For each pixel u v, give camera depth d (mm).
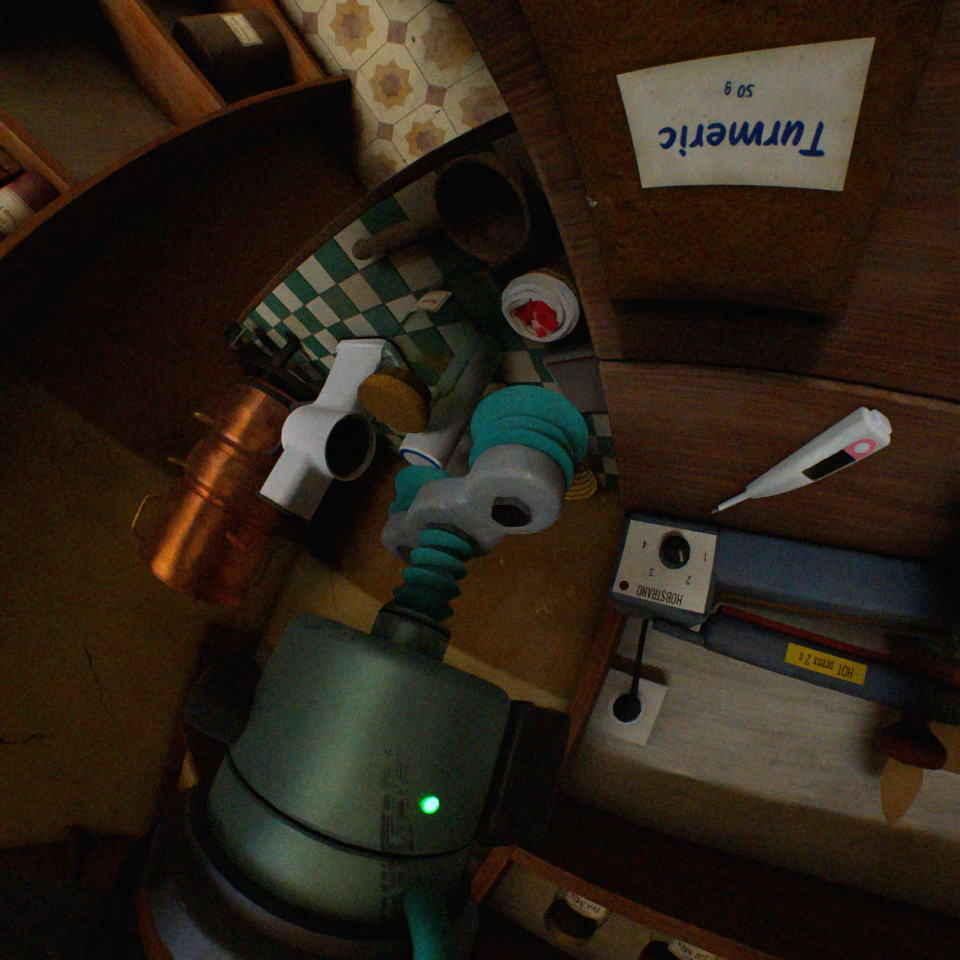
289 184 561
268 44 238
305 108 431
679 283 68
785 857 116
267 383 470
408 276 283
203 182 388
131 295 362
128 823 278
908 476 68
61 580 300
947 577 69
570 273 216
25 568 235
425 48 325
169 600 520
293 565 820
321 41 300
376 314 355
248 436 440
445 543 76
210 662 535
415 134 553
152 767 392
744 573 161
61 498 307
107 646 372
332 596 686
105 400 370
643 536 208
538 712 60
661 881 128
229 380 605
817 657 119
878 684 83
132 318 379
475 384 302
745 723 242
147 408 453
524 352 325
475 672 458
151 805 350
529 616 472
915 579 85
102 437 376
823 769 152
